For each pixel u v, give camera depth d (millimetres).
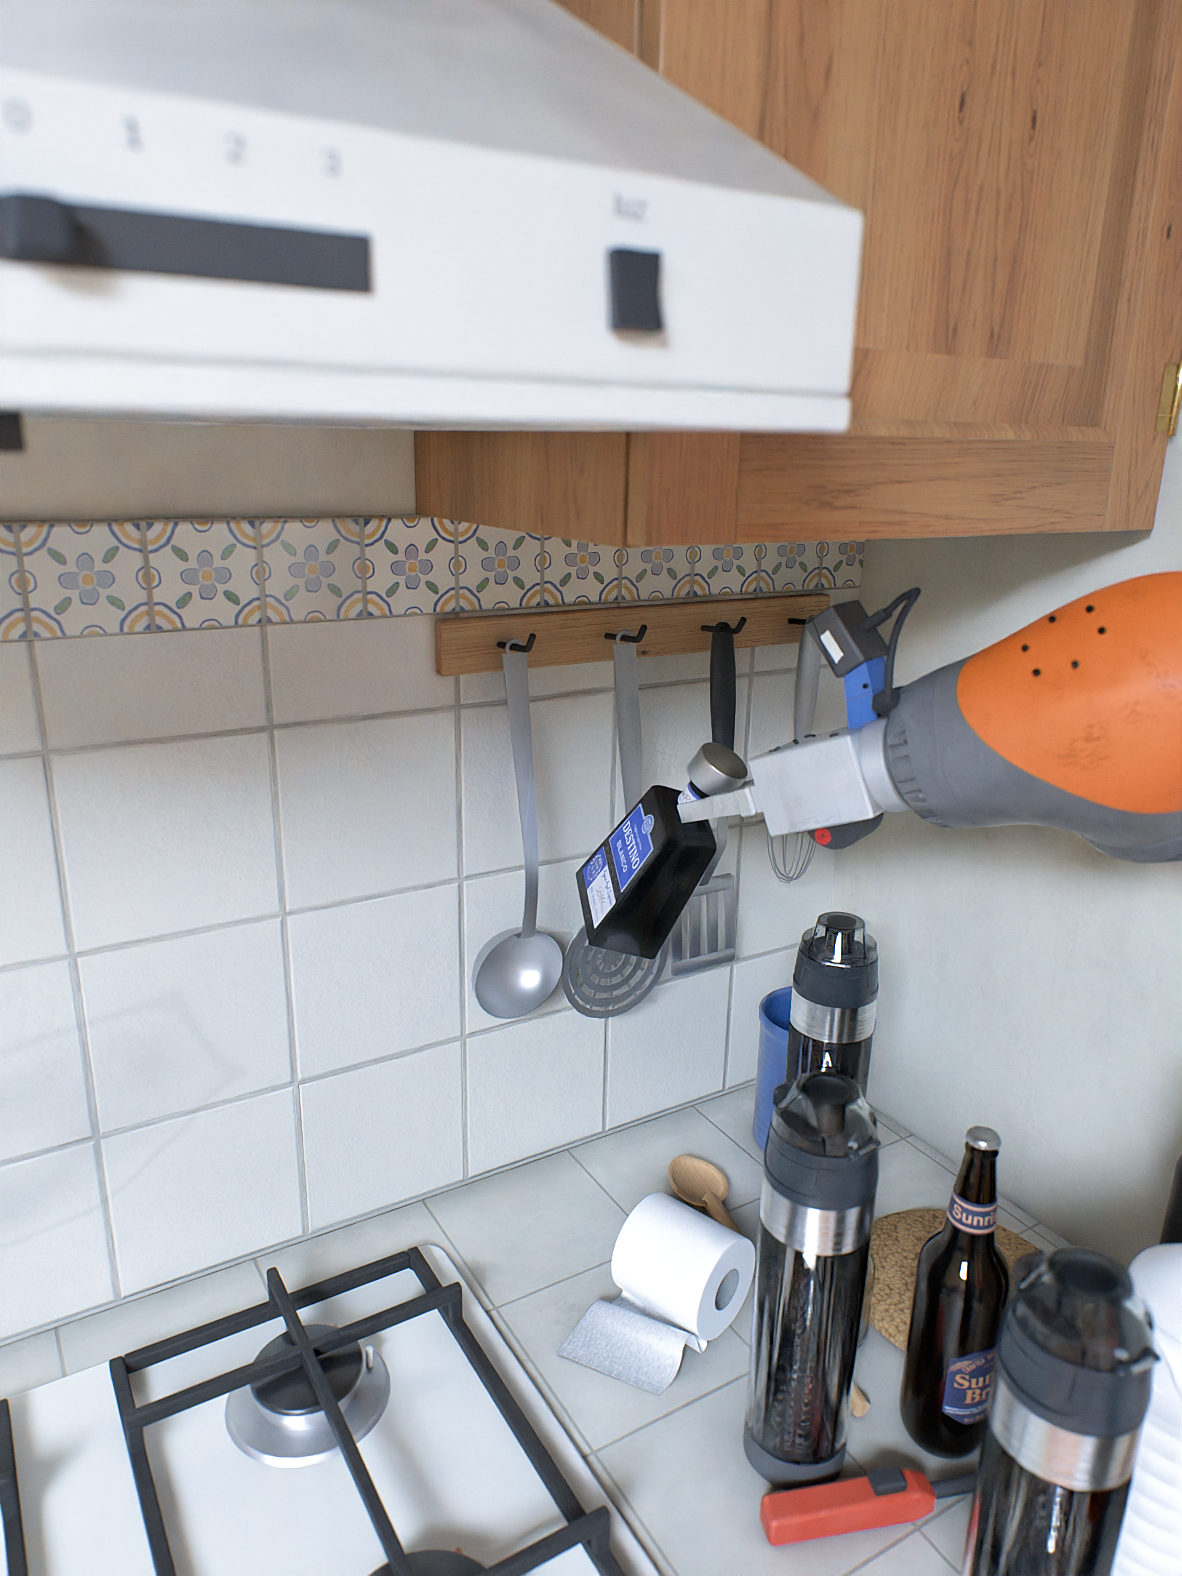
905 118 590
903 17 572
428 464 794
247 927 838
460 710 883
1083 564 864
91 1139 819
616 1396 789
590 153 340
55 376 274
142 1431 710
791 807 731
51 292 269
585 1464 729
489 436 706
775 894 1125
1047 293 679
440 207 311
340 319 306
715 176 364
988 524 705
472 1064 983
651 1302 842
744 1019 1151
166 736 770
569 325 341
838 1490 696
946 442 667
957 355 654
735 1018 1144
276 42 312
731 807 767
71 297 271
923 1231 946
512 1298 877
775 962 1152
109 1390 777
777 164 390
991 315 660
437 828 901
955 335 649
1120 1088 901
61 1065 793
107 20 286
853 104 570
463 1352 808
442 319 320
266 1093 884
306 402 307
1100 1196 932
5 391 269
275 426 724
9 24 268
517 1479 717
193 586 751
